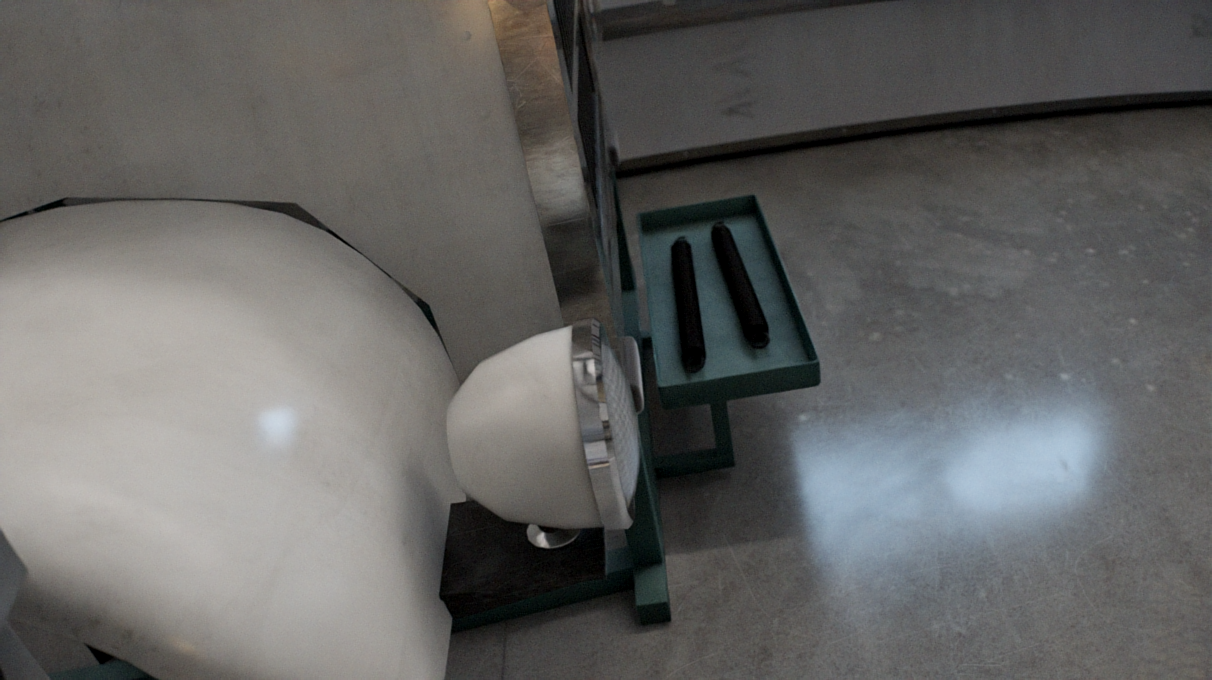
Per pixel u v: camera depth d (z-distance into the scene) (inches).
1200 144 102.27
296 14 36.29
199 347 31.48
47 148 36.71
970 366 74.49
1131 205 92.02
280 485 29.71
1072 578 55.18
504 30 38.22
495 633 60.08
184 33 35.61
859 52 108.12
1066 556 56.72
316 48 37.26
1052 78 110.07
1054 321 77.52
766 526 64.04
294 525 29.20
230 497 27.77
